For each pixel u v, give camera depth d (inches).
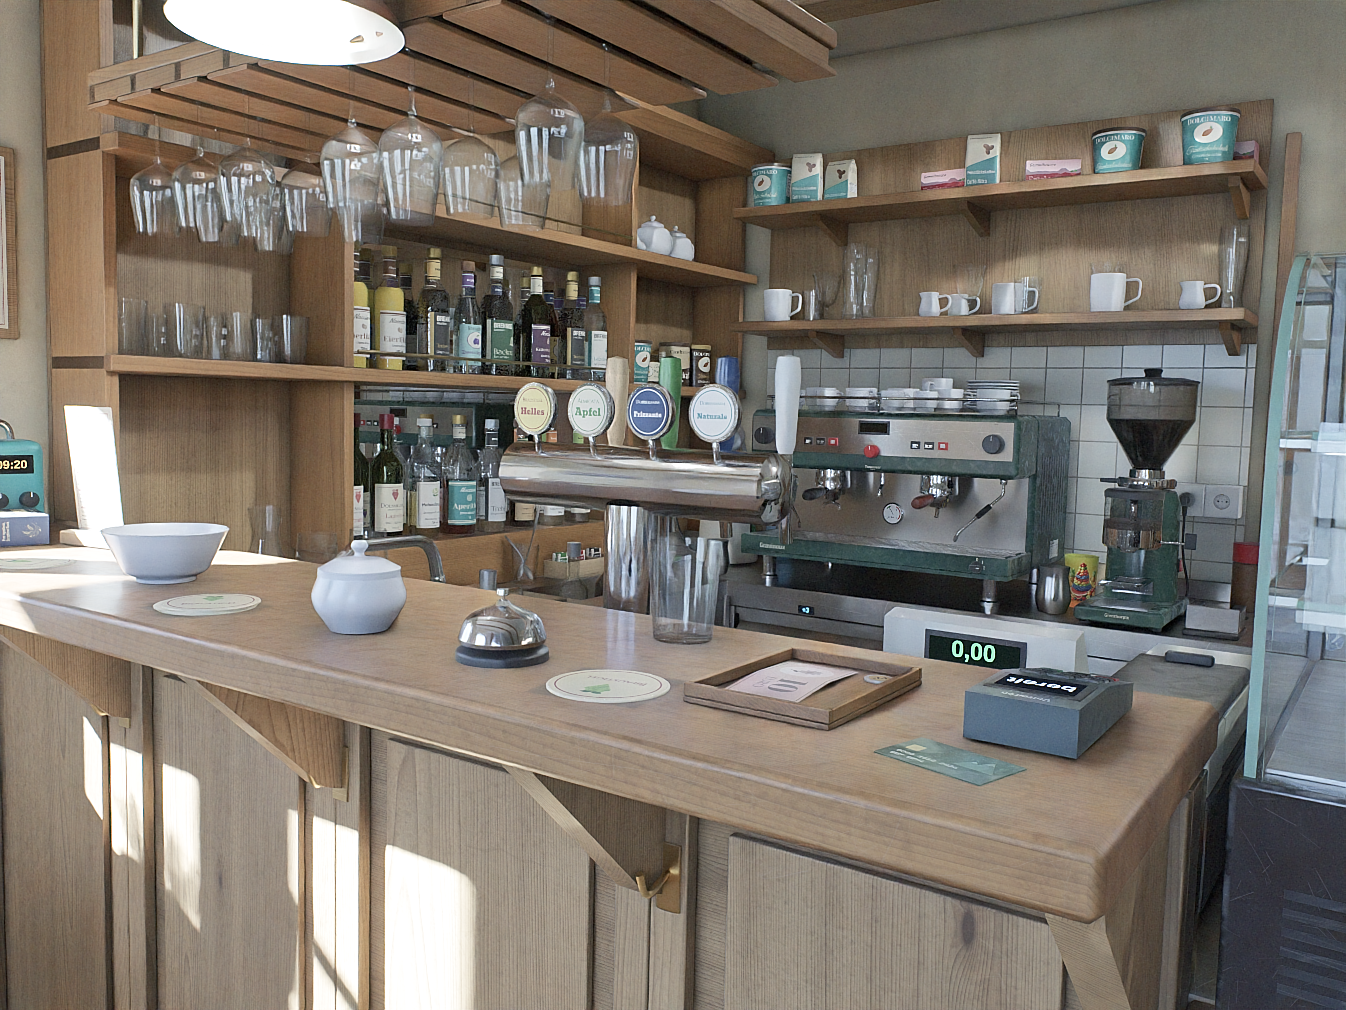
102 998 69.26
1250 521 110.40
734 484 48.46
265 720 50.08
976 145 116.15
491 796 48.78
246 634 42.88
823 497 117.02
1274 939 31.11
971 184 116.56
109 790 68.32
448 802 50.37
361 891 54.04
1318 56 104.96
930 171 126.35
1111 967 27.60
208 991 62.41
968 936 36.51
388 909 53.16
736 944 41.79
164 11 47.37
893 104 129.35
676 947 43.02
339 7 52.27
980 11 116.61
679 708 33.80
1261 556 31.19
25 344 77.79
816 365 136.29
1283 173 107.13
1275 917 31.06
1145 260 113.84
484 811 49.08
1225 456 110.87
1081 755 30.08
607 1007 46.23
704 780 29.03
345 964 54.76
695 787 29.21
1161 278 113.06
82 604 48.19
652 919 43.62
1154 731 32.58
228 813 60.35
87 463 66.74
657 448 52.23
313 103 64.47
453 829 50.27
